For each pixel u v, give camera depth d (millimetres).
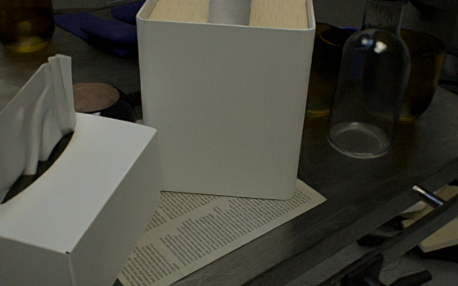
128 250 396
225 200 459
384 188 484
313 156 522
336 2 2514
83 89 494
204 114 420
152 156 414
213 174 451
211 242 416
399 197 486
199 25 380
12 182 339
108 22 738
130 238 396
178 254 404
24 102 332
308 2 444
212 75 401
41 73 347
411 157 528
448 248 1586
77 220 323
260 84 402
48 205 331
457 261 1584
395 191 481
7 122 318
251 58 391
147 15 417
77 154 378
